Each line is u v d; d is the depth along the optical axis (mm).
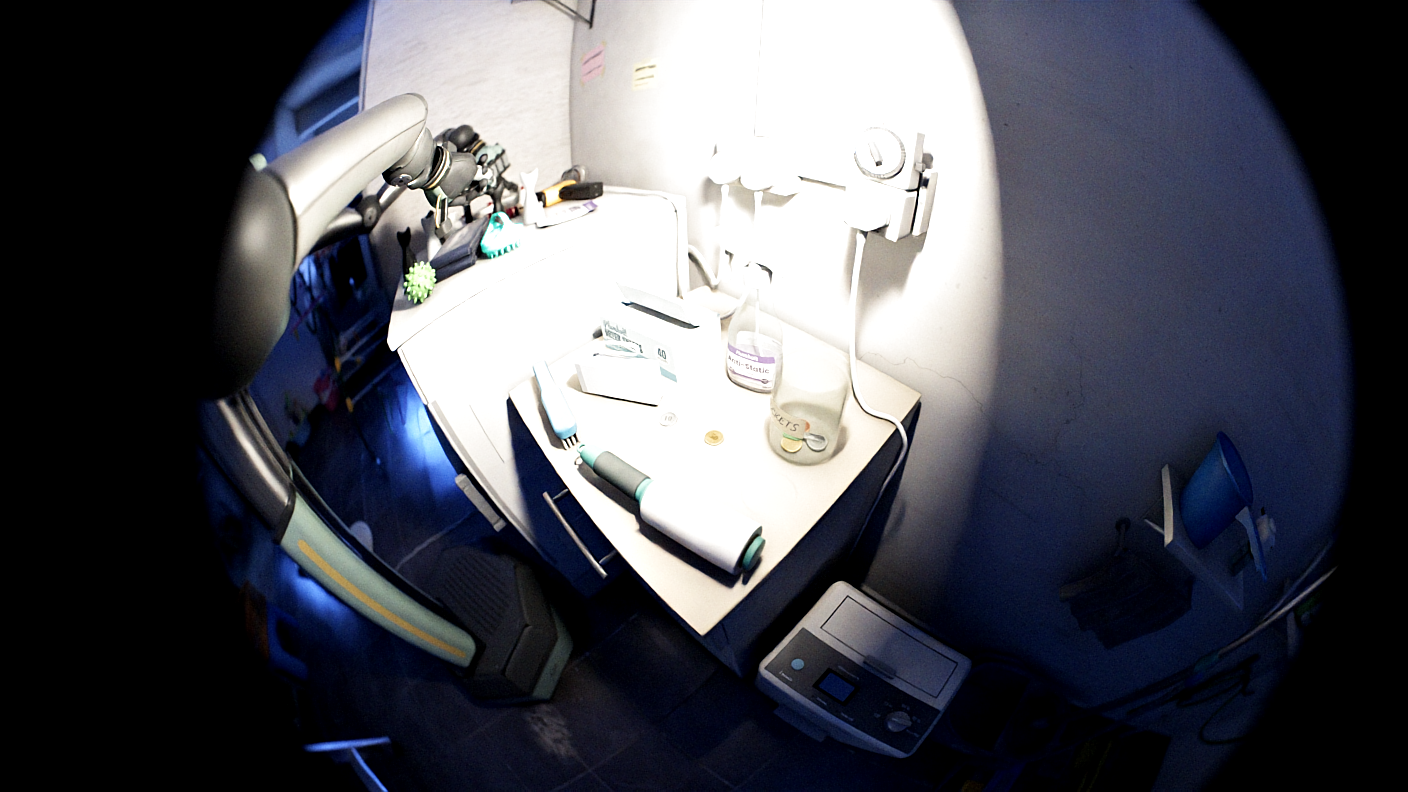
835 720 420
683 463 432
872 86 338
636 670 838
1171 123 94
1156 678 307
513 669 575
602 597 993
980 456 537
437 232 289
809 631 535
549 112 696
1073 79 165
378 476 1073
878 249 483
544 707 663
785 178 469
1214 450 178
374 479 1051
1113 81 124
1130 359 297
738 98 462
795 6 295
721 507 342
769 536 373
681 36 422
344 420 1253
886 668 479
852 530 704
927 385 546
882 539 821
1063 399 395
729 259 427
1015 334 409
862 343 590
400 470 1145
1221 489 149
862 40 295
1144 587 296
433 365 375
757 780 610
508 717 584
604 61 555
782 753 684
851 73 340
